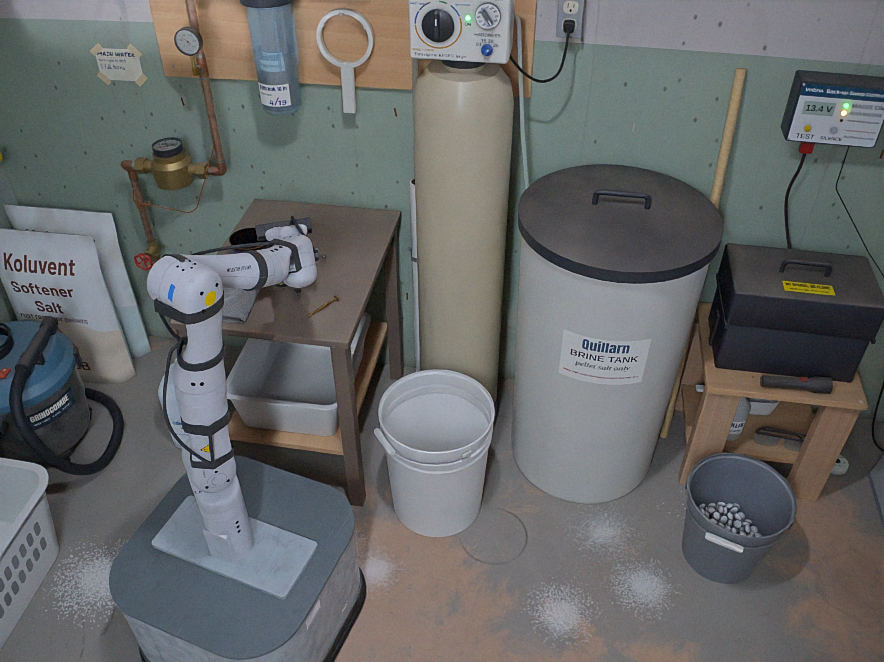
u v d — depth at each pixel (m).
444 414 2.163
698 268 1.683
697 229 1.732
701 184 2.019
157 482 2.255
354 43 1.928
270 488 1.860
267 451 2.344
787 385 1.940
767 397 1.955
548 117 1.980
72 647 1.860
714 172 1.992
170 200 2.362
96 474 2.278
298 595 1.640
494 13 1.541
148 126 2.208
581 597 1.960
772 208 2.025
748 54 1.789
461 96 1.660
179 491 1.854
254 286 1.430
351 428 1.979
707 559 1.938
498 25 1.563
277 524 1.780
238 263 1.394
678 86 1.868
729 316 1.906
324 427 2.062
